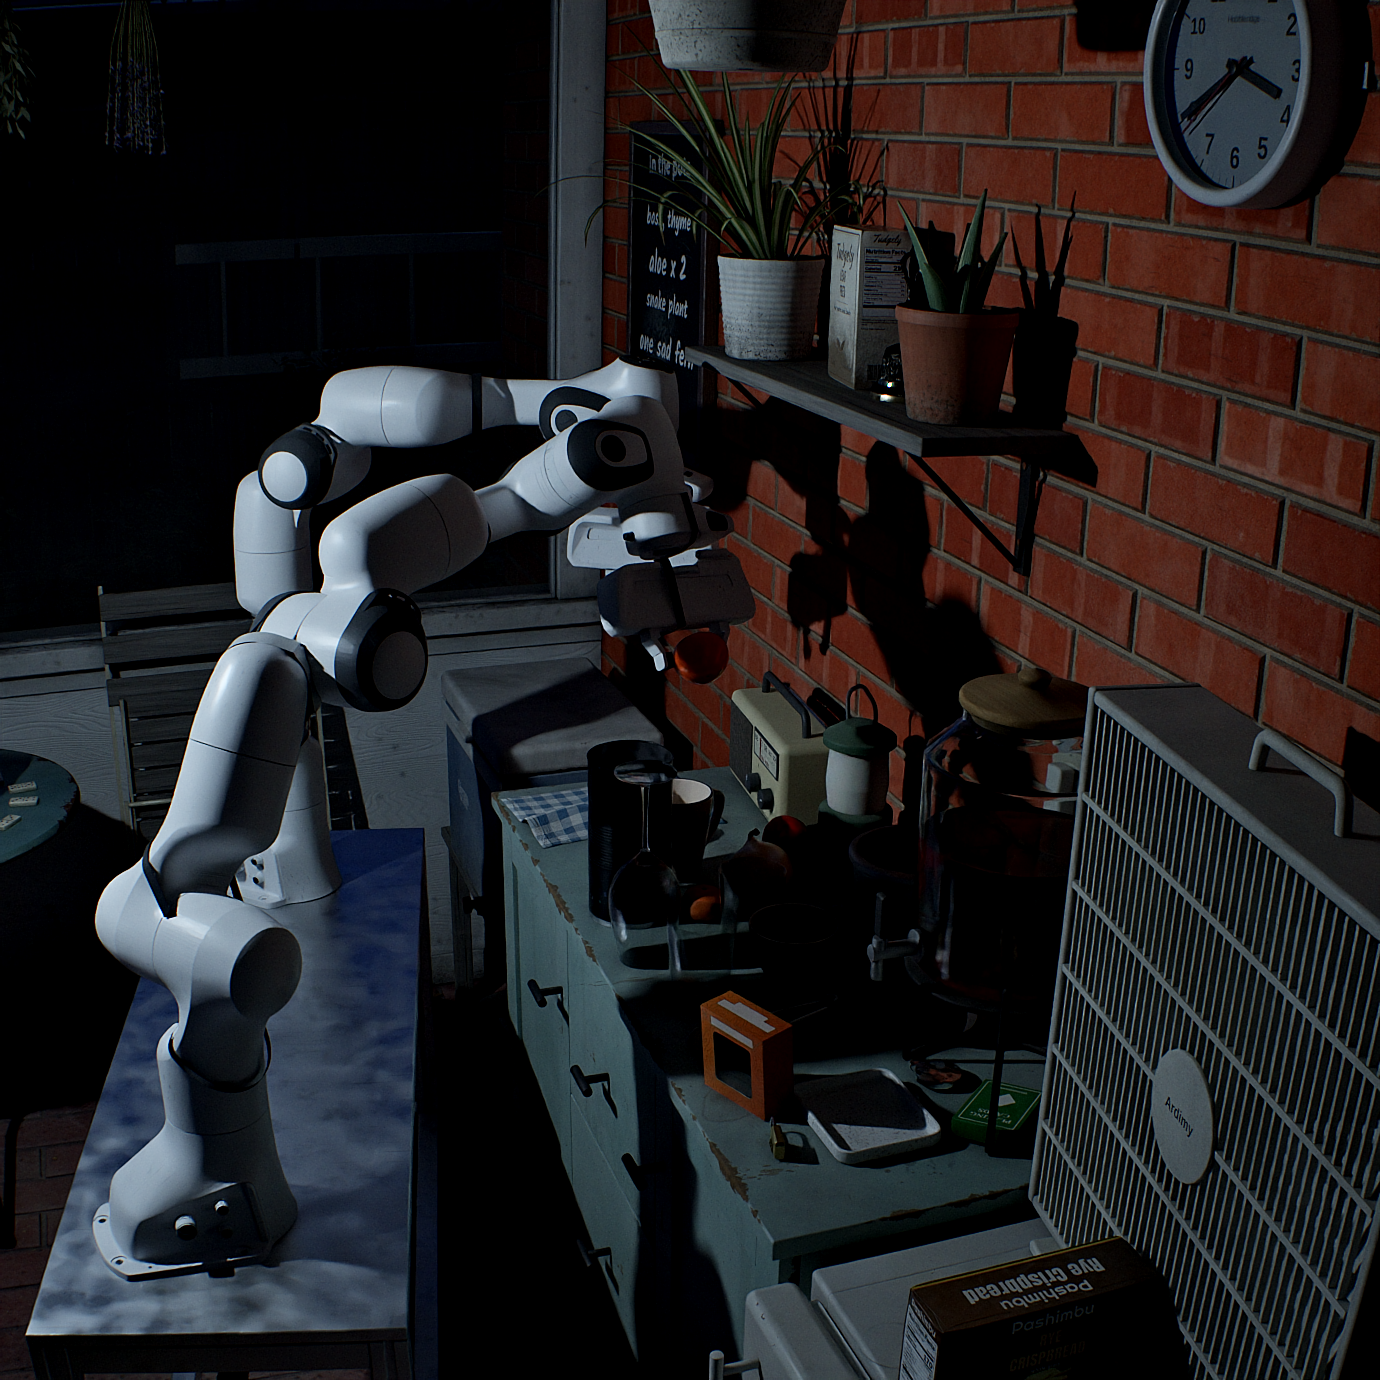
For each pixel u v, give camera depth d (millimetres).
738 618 1973
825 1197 1494
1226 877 1119
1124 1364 1250
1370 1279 954
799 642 2462
